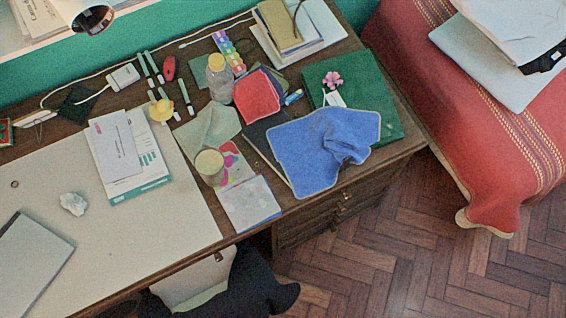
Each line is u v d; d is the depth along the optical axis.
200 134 1.703
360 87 1.733
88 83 1.785
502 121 1.968
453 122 2.045
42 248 1.559
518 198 1.944
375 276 2.293
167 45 1.845
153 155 1.685
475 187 2.104
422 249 2.340
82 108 1.742
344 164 1.626
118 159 1.674
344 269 2.302
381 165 1.707
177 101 1.766
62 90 1.773
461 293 2.274
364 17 2.428
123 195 1.635
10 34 1.292
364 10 2.373
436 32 2.034
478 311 2.248
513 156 1.918
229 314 1.472
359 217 2.388
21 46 1.280
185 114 1.749
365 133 1.693
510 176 1.912
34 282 1.523
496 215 2.047
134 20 1.720
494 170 1.946
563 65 1.994
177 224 1.610
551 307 2.260
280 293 1.603
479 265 2.319
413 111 2.306
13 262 1.543
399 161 1.827
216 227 1.609
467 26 2.038
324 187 1.653
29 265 1.541
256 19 1.859
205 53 1.836
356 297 2.259
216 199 1.645
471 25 2.037
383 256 2.326
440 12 2.142
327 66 1.762
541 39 1.887
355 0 2.263
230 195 1.639
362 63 1.768
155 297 1.763
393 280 2.289
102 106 1.754
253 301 1.483
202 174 1.516
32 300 1.505
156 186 1.647
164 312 1.592
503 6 1.917
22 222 1.587
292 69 1.819
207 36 1.858
